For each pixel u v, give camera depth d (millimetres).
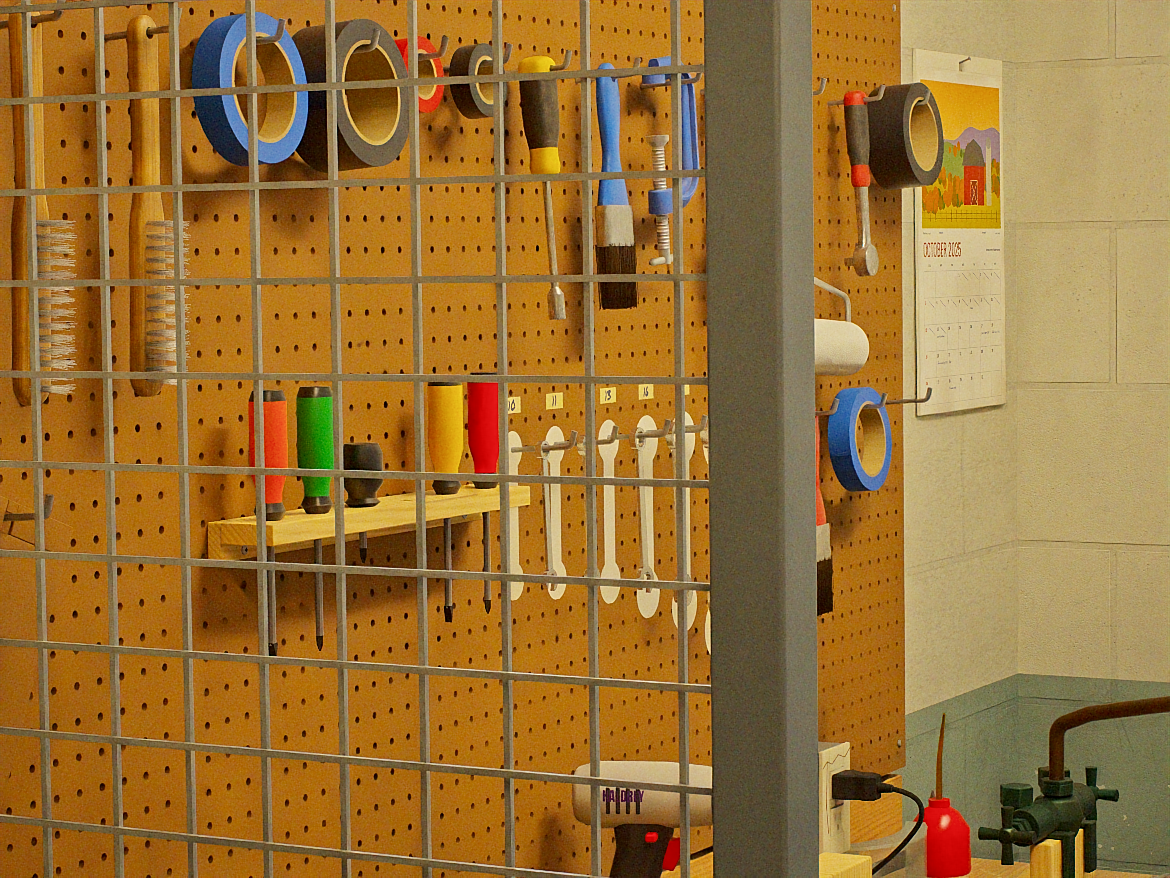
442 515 2378
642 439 2738
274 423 2192
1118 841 3726
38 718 2032
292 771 2304
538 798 2646
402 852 2448
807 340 1400
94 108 2073
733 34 1376
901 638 3375
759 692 1392
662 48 2828
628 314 2778
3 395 1994
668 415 2854
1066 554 3735
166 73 2145
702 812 2605
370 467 2303
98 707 2090
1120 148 3666
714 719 1404
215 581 2210
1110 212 3678
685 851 1439
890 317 3329
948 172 3520
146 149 2063
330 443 2253
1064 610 3741
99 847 2094
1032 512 3754
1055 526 3740
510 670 1484
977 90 3599
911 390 3449
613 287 2652
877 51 3282
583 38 1438
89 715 2082
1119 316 3681
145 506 2133
